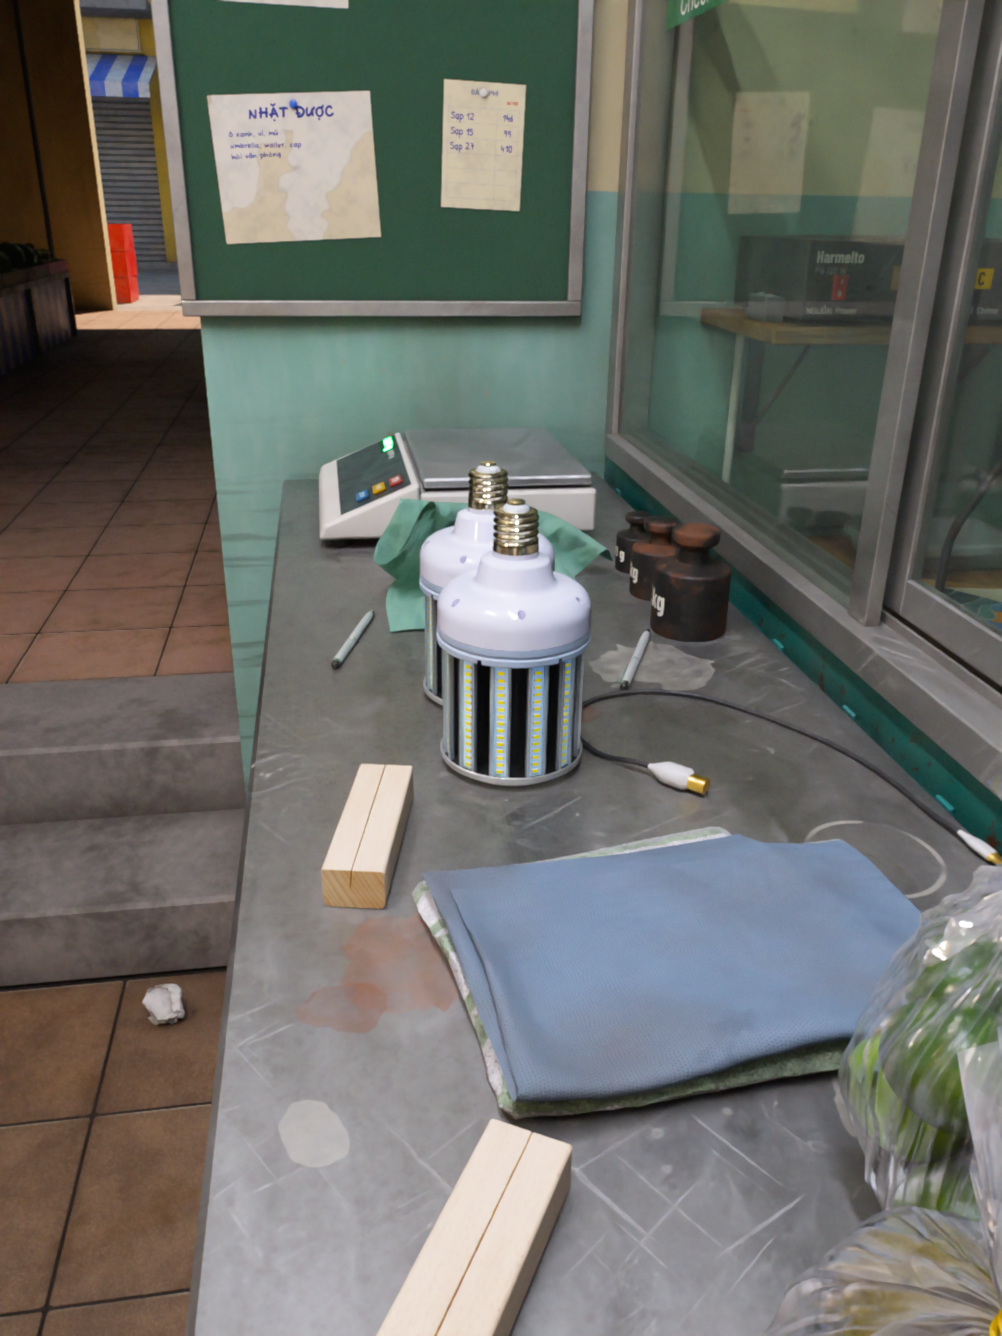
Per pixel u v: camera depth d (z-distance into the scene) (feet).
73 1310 4.188
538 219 4.663
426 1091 1.541
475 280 4.724
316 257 4.582
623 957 1.721
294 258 4.569
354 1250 1.306
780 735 2.599
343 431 4.943
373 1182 1.397
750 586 3.455
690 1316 1.234
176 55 4.204
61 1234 4.496
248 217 4.474
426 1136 1.467
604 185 4.694
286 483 4.847
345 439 4.959
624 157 4.583
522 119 4.490
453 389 4.946
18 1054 5.435
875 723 2.692
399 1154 1.438
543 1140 1.359
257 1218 1.345
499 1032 1.546
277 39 4.237
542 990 1.640
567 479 3.970
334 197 4.496
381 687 2.823
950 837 2.186
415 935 1.869
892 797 2.332
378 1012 1.690
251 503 5.009
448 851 2.113
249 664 5.332
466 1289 1.171
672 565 3.133
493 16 4.324
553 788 2.347
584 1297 1.254
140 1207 4.621
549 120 4.512
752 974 1.682
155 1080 5.289
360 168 4.467
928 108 2.333
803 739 2.581
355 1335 1.208
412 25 4.292
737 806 2.288
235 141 4.354
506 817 2.233
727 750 2.523
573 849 2.126
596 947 1.743
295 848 2.115
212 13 4.167
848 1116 1.510
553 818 2.232
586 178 4.610
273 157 4.399
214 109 4.296
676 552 3.419
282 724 2.615
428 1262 1.200
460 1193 1.284
